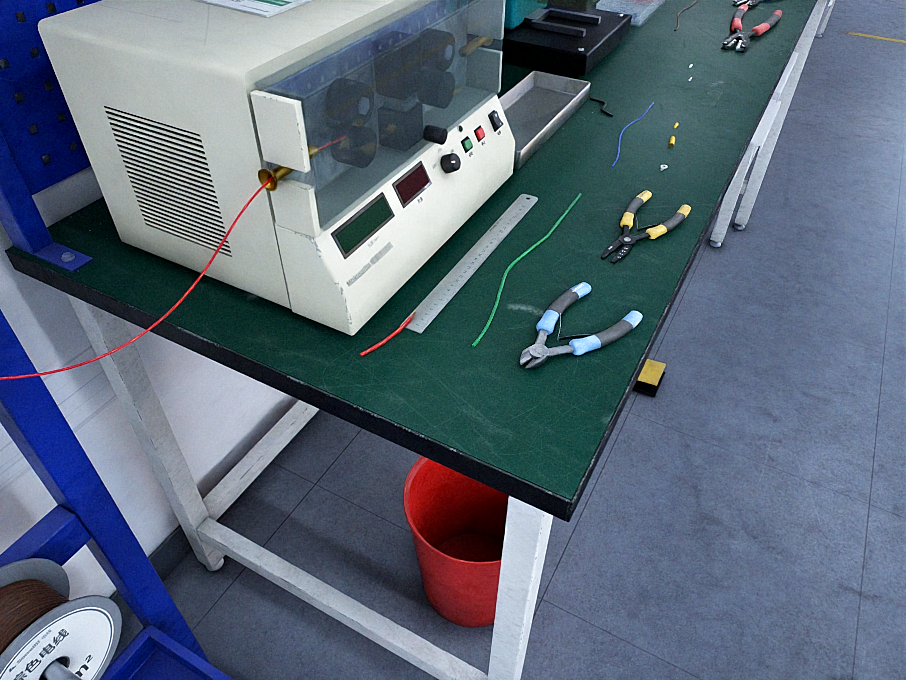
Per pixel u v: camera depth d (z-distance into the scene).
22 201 0.774
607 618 1.299
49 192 0.866
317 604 1.160
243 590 1.332
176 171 0.667
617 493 1.513
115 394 1.079
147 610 0.889
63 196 0.885
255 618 1.291
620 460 1.582
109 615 0.674
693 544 1.420
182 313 0.734
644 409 1.702
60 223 0.863
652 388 1.740
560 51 1.216
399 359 0.685
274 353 0.689
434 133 0.723
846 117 3.019
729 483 1.537
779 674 1.225
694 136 1.072
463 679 1.052
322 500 1.490
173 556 1.345
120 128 0.670
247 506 1.476
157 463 1.111
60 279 0.788
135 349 0.967
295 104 0.537
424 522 1.302
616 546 1.415
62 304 0.938
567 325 0.727
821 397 1.740
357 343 0.702
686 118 1.121
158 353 1.133
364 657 1.239
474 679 1.052
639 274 0.797
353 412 0.644
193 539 1.276
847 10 4.200
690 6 1.571
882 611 1.316
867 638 1.276
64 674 0.617
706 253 2.215
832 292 2.068
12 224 0.785
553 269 0.802
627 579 1.360
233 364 0.705
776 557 1.400
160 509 1.273
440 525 1.368
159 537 1.299
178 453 1.128
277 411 1.521
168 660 0.910
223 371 1.303
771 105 1.791
